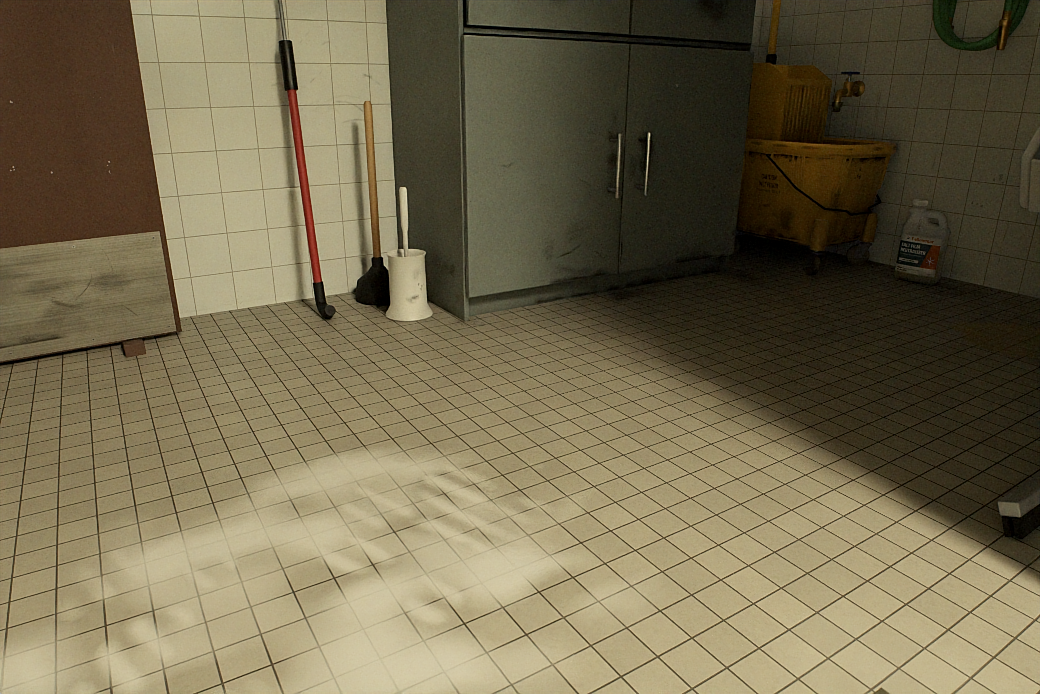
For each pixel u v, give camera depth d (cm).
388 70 191.7
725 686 68.3
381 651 72.8
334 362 152.1
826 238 218.9
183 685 67.9
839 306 192.8
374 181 187.0
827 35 244.2
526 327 174.9
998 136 202.9
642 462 110.9
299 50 177.8
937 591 81.0
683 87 191.9
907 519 95.2
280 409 129.3
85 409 128.8
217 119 172.4
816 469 108.5
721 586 82.5
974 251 215.3
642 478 106.2
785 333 170.8
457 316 182.3
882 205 239.0
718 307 191.5
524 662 71.4
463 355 156.2
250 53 171.8
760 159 229.0
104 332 158.3
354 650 72.8
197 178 174.1
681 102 193.2
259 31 171.3
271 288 192.8
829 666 70.4
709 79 196.2
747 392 136.8
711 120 201.3
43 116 139.6
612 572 85.1
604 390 137.9
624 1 173.5
